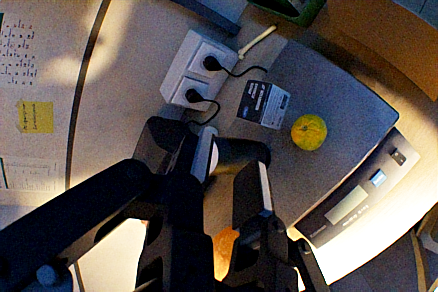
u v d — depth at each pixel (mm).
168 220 56
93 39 431
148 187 61
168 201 62
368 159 273
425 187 218
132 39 487
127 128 695
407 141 229
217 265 453
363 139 269
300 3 367
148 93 638
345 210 305
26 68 372
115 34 453
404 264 666
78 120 571
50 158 600
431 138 214
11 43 302
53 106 492
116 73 535
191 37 490
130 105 636
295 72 366
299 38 419
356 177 288
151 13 458
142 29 480
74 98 515
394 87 267
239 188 113
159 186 69
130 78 569
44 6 299
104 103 582
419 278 304
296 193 355
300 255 76
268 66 486
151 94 647
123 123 672
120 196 52
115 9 405
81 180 750
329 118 315
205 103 628
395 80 264
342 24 266
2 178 516
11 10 247
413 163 227
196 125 695
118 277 704
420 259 375
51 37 364
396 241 739
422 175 225
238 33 569
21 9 265
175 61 541
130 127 699
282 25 453
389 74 272
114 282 678
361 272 855
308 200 336
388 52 212
